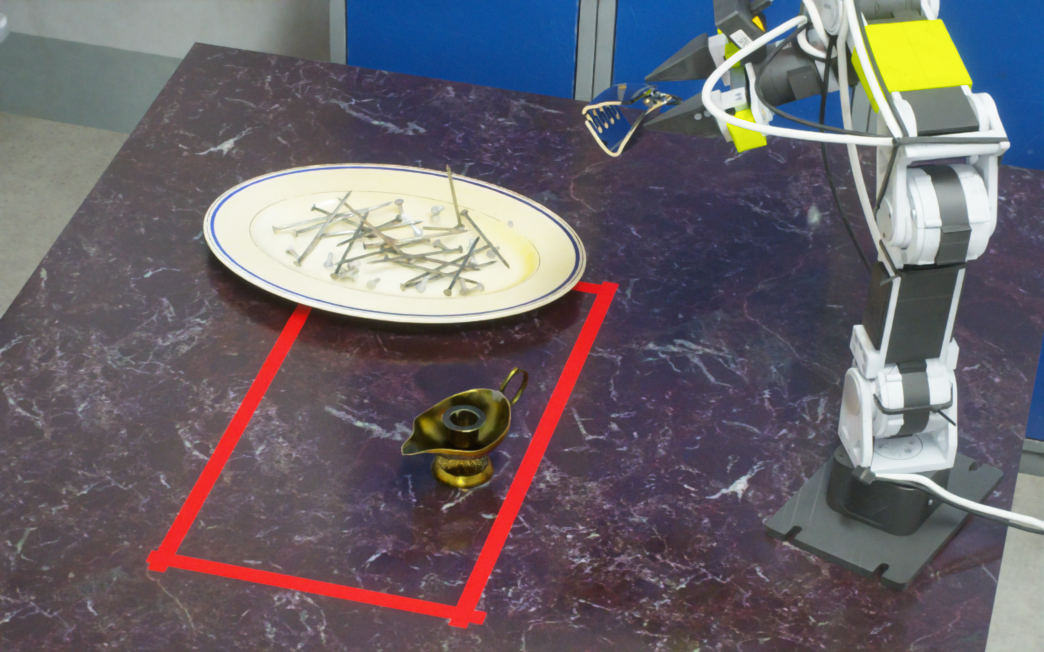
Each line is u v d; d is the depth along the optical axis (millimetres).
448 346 2418
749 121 2140
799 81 2168
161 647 2102
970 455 2316
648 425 2337
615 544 2213
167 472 2269
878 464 2191
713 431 2332
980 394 2384
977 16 2967
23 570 2168
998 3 2950
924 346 2138
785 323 2459
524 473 2281
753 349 2427
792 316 2468
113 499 2240
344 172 2588
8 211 3790
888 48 2053
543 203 2601
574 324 2449
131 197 2590
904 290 2087
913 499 2189
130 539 2201
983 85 3024
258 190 2561
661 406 2358
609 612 2148
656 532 2226
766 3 2158
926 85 2029
